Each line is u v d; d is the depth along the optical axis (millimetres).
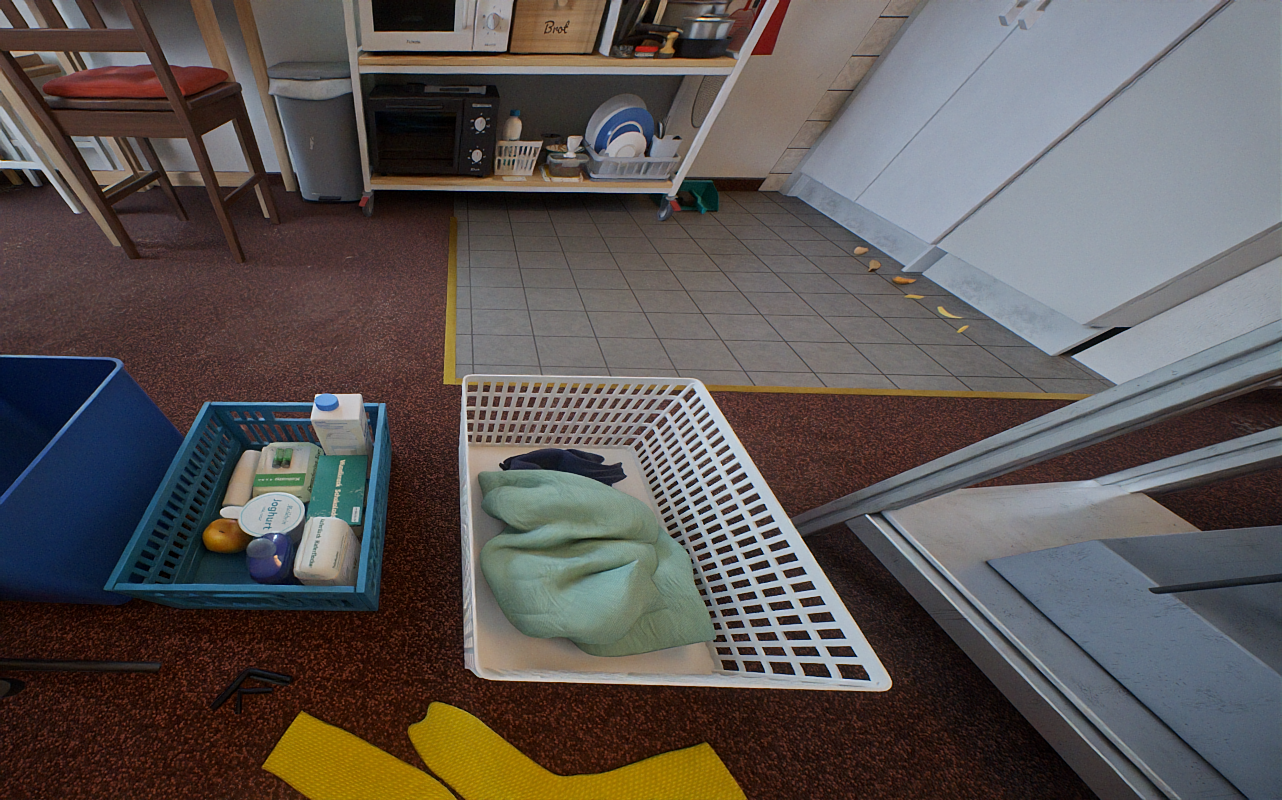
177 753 502
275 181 1886
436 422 879
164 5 1395
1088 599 440
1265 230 744
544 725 521
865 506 572
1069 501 576
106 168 1869
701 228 1568
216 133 1728
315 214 1665
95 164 1856
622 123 1430
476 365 1010
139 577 630
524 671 482
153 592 479
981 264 1131
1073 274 965
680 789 473
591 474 700
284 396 935
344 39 1453
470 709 533
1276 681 348
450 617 610
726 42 1184
